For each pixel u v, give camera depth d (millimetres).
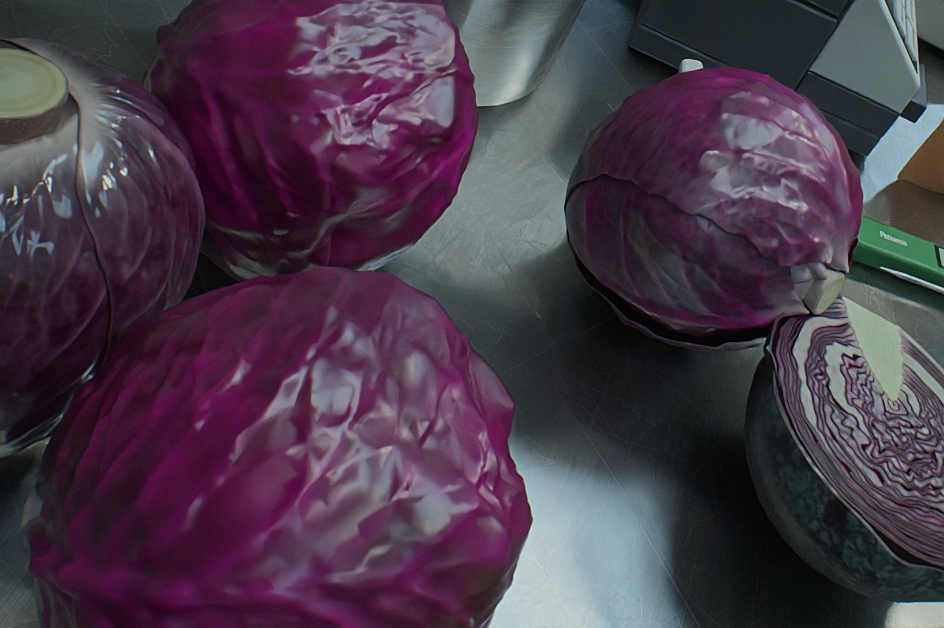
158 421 330
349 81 471
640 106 587
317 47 471
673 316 567
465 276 601
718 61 821
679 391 604
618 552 516
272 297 366
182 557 312
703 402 606
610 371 594
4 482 426
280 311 359
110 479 322
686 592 515
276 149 449
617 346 610
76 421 346
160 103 434
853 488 492
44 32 603
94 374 398
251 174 452
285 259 479
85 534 322
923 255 764
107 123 390
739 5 790
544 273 627
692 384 612
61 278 364
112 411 337
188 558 311
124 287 385
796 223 548
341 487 326
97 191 374
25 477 431
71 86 393
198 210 437
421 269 591
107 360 397
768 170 551
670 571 520
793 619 529
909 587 488
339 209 463
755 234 544
